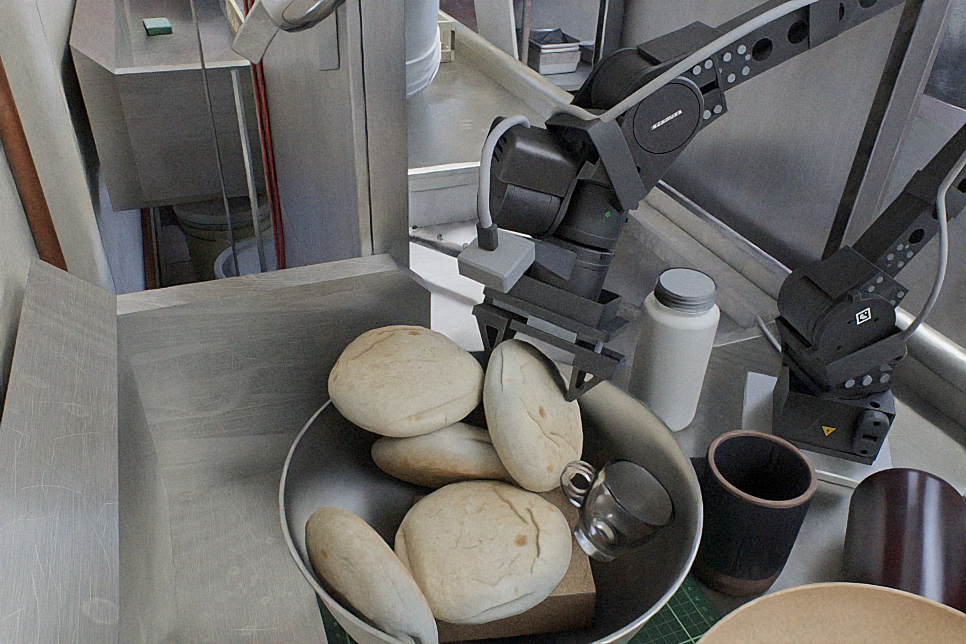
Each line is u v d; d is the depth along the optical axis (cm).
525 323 58.0
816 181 97.4
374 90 59.4
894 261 66.4
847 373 68.9
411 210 137.8
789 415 74.5
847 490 73.0
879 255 65.9
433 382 55.9
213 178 122.3
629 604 56.4
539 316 57.0
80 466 42.8
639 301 121.5
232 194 124.9
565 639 57.4
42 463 41.0
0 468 38.8
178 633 57.7
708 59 49.9
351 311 66.1
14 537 36.1
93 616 35.8
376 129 61.2
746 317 115.1
